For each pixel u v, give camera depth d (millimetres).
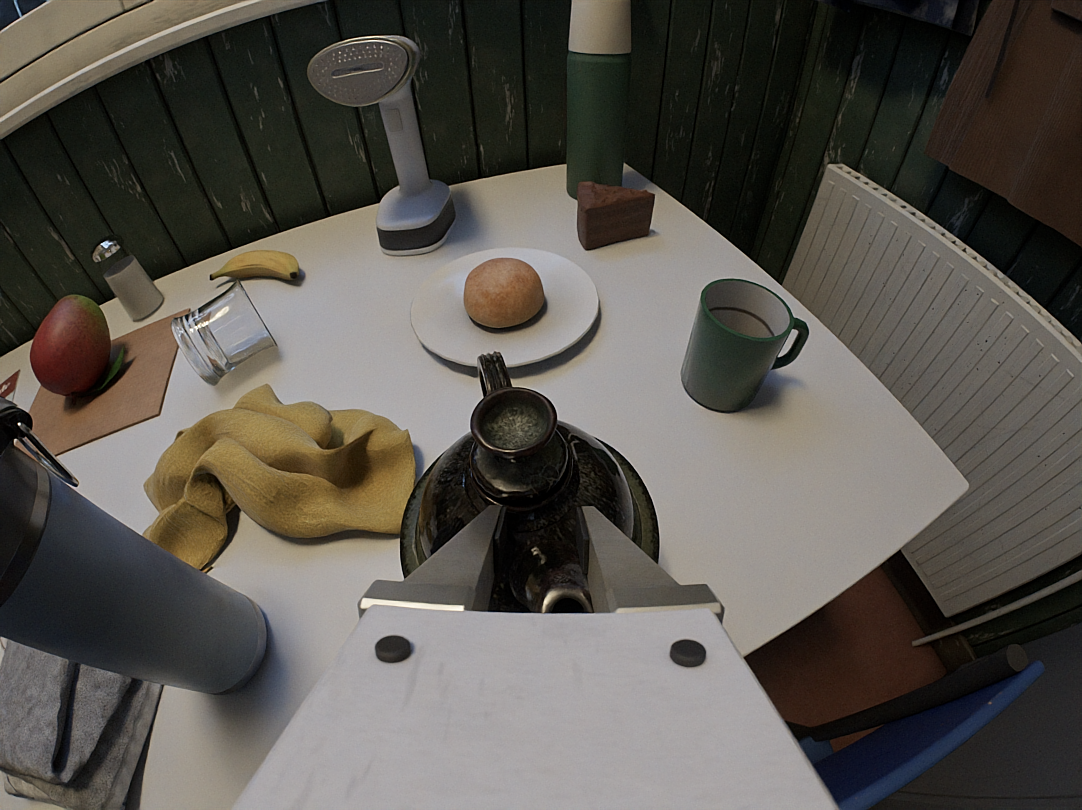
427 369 435
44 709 169
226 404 417
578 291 484
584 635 72
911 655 806
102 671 213
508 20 556
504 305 433
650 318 473
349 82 370
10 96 347
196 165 536
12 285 484
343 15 472
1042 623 530
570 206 643
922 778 438
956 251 549
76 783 156
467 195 683
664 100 743
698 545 313
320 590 298
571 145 591
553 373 426
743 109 804
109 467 367
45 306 545
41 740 152
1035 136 348
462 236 596
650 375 421
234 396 424
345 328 482
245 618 249
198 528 304
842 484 336
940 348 631
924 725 215
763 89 776
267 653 266
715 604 87
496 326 446
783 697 799
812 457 355
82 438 388
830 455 355
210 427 334
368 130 617
